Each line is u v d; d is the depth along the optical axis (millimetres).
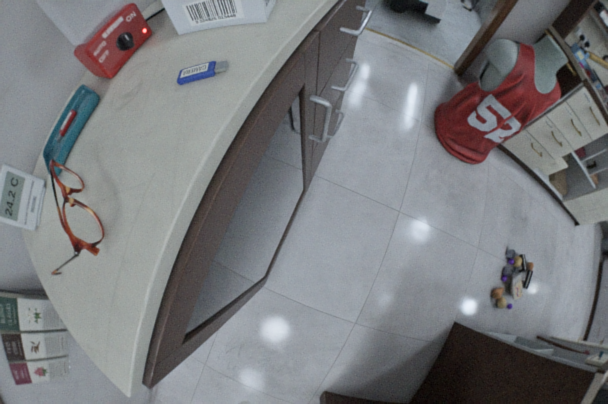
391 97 1161
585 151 498
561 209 974
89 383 253
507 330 782
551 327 709
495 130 753
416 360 795
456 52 1335
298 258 943
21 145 114
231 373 788
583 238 881
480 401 354
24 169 131
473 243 944
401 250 947
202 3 152
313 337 850
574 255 852
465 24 1527
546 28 397
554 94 410
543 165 898
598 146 369
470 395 424
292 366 809
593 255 805
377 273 923
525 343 574
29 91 97
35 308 131
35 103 119
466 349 637
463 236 955
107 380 353
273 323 867
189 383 752
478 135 857
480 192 1016
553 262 867
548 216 964
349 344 838
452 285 893
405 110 1139
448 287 891
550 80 378
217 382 768
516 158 1037
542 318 755
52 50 106
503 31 678
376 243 957
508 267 858
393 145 1079
